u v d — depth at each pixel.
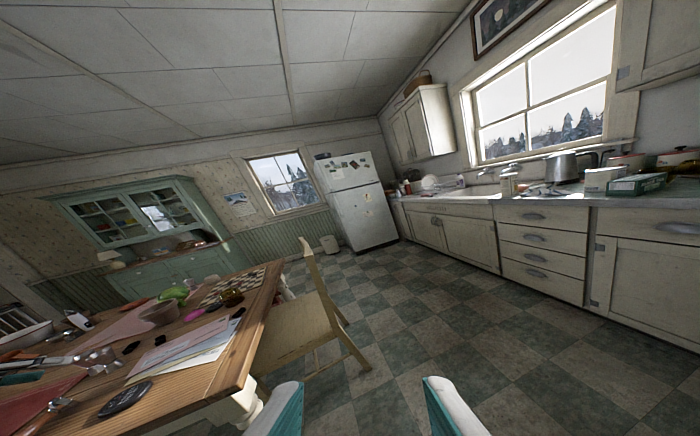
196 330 0.614
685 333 0.638
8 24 0.766
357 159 2.130
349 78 1.691
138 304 0.959
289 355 0.715
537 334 0.902
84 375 0.524
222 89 1.450
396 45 1.408
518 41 1.058
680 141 0.771
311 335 0.778
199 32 0.978
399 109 1.851
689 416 0.557
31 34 0.821
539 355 0.810
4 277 1.819
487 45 1.199
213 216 2.344
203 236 2.355
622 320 0.773
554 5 0.904
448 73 1.522
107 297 2.285
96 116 1.428
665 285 0.631
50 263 2.066
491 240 1.203
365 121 2.740
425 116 1.592
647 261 0.643
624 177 0.651
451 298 1.280
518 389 0.711
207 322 0.660
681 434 0.529
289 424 0.068
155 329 0.694
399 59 1.583
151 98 1.373
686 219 0.535
